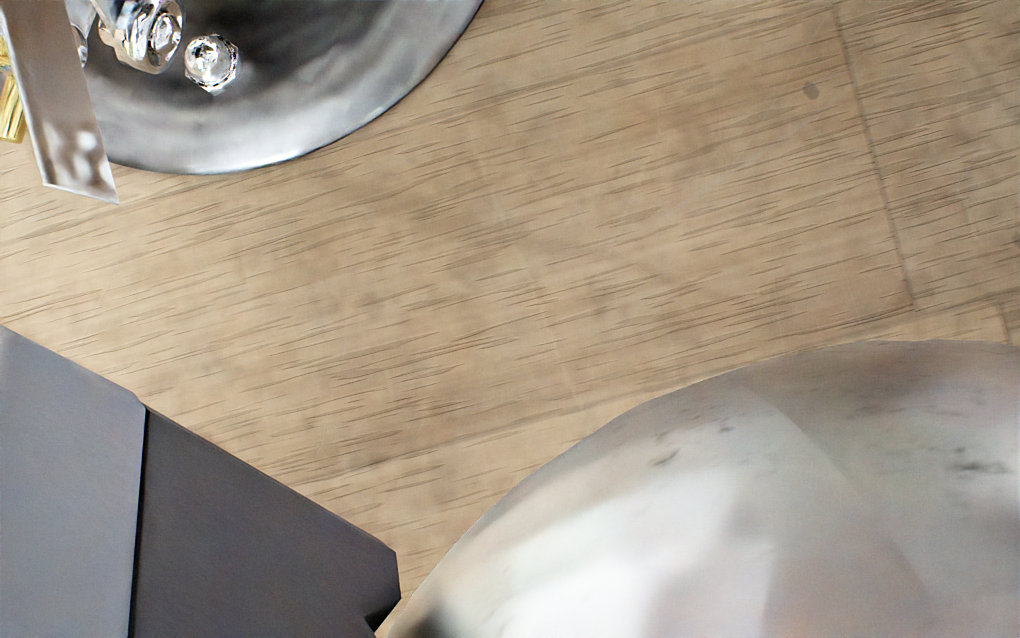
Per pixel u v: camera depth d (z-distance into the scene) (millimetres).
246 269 330
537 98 323
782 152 315
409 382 322
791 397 75
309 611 73
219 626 69
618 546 72
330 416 324
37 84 247
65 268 335
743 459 73
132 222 334
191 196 333
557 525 75
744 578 68
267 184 330
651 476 74
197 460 76
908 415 73
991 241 308
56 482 70
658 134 319
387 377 323
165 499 73
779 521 70
